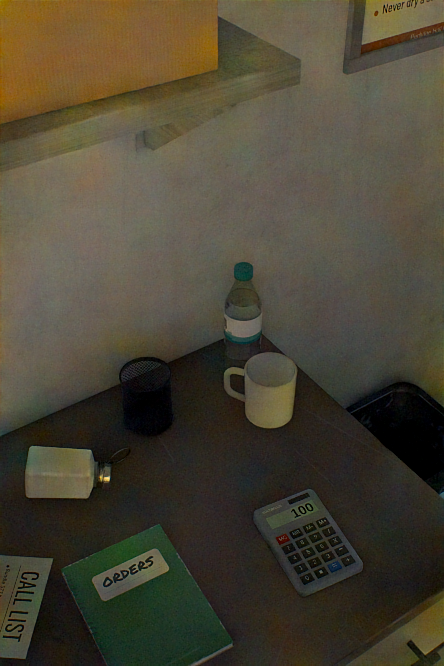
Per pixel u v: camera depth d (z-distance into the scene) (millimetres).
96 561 1139
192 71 885
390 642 1146
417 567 1143
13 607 1097
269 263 1481
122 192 1212
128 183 1209
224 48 950
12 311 1216
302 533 1164
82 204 1183
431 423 1854
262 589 1117
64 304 1265
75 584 1112
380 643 1125
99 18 794
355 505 1224
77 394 1386
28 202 1131
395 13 1316
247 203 1369
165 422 1350
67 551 1164
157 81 869
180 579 1117
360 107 1397
